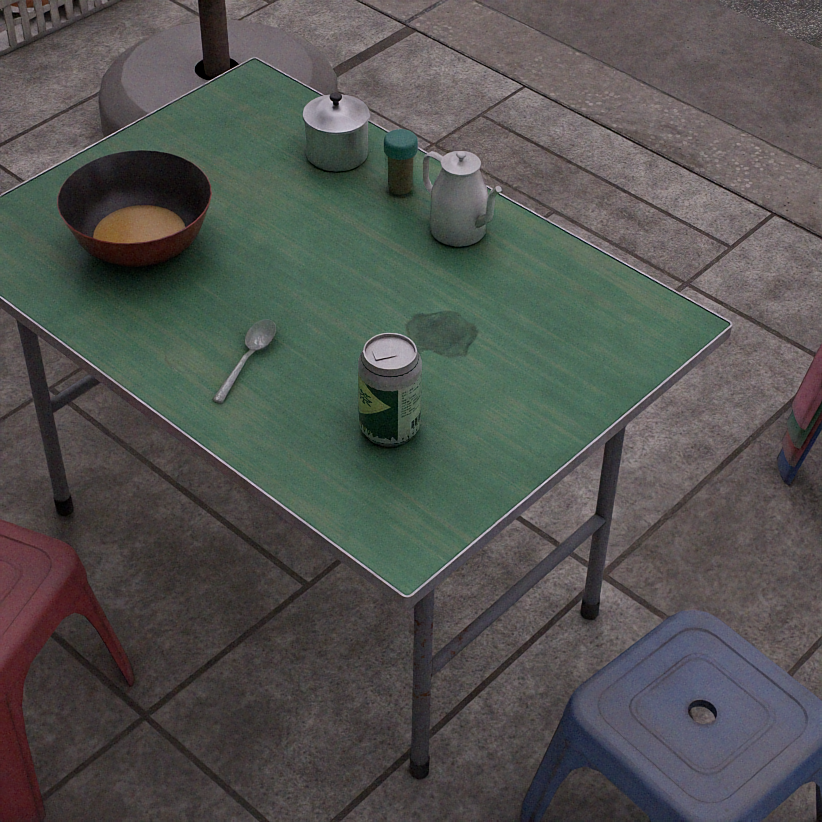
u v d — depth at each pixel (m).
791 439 2.312
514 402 1.763
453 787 1.996
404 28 3.224
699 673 1.818
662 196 2.843
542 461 1.701
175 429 1.732
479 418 1.745
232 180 2.039
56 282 1.897
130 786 1.992
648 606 2.200
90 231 1.934
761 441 2.422
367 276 1.910
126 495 2.331
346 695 2.091
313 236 1.962
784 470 2.361
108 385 1.793
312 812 1.969
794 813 1.975
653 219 2.797
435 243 1.955
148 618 2.175
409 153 1.971
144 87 2.833
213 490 2.340
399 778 2.004
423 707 1.897
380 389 1.646
